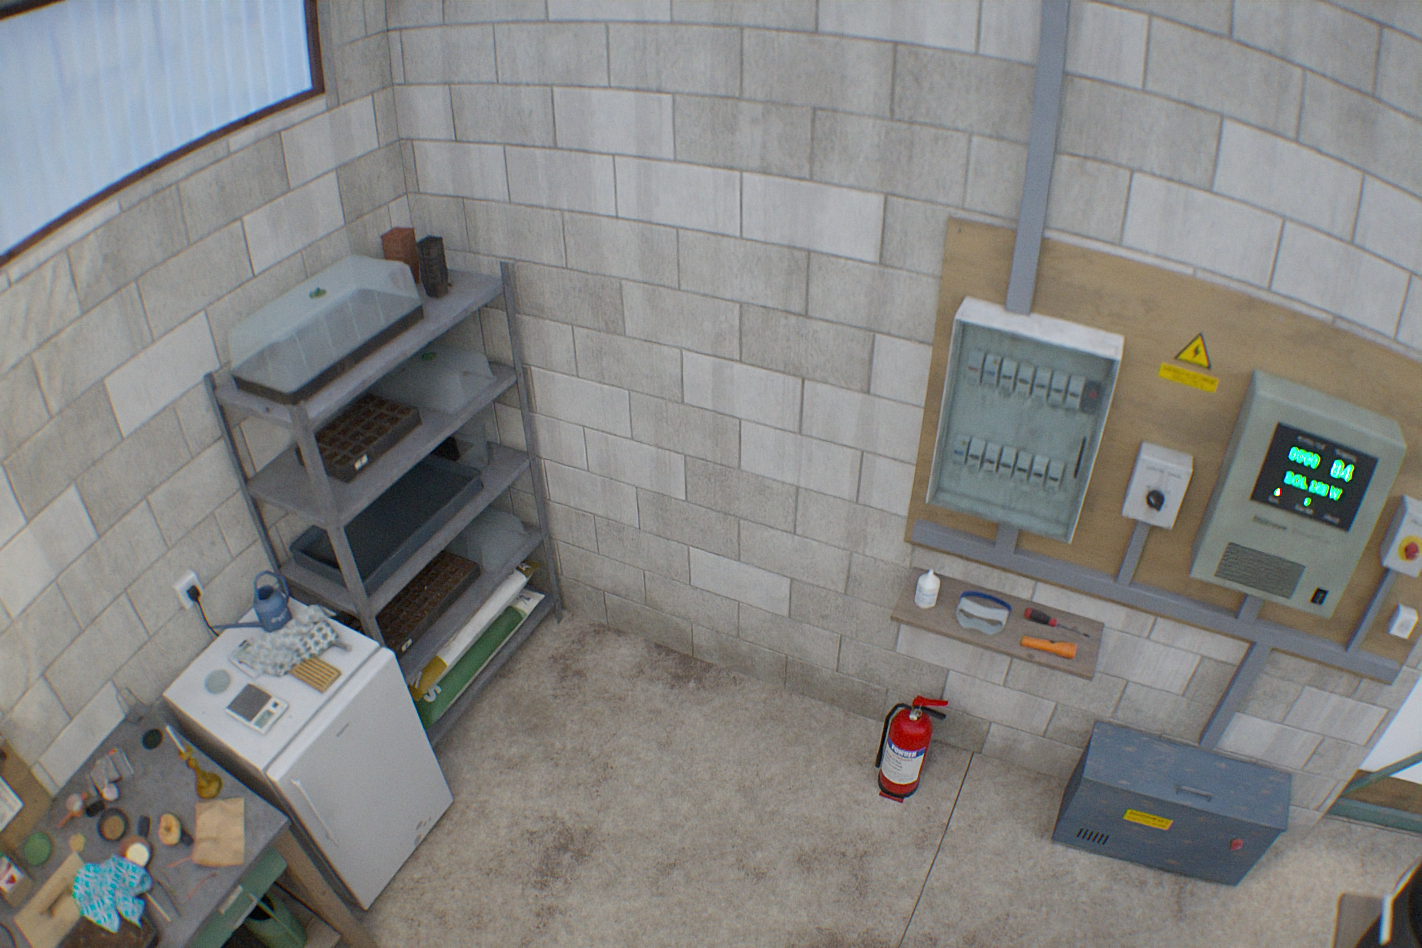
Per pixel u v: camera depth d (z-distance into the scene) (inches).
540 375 120.87
